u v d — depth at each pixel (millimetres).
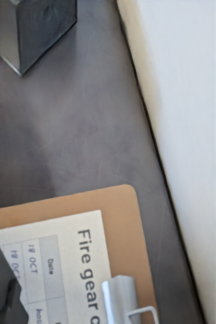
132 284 631
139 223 663
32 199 673
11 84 732
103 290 628
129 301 621
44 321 615
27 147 699
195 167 605
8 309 297
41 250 645
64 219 660
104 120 718
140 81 750
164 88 665
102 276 636
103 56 755
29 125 711
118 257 647
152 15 670
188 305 632
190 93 591
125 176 689
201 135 578
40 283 631
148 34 694
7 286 308
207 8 524
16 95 727
